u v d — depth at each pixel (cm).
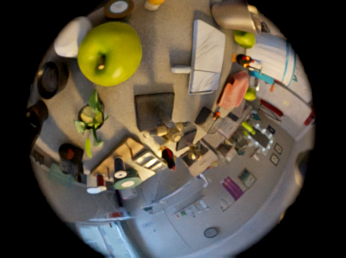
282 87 72.7
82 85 10.9
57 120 9.8
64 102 9.7
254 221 55.1
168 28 12.1
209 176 167.2
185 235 96.9
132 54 7.2
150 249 76.1
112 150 22.3
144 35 11.4
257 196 92.5
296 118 60.5
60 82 5.8
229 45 20.7
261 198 84.1
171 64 17.9
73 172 12.3
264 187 94.6
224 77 29.4
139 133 24.9
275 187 76.1
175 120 29.4
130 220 144.1
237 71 31.5
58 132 10.8
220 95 34.1
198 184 165.5
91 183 98.8
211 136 186.1
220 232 78.0
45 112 6.2
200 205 135.4
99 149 20.3
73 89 10.0
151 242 93.4
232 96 37.8
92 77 7.1
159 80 19.0
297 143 74.1
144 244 88.7
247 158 151.9
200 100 30.0
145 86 18.3
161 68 17.5
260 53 19.1
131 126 22.2
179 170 200.6
